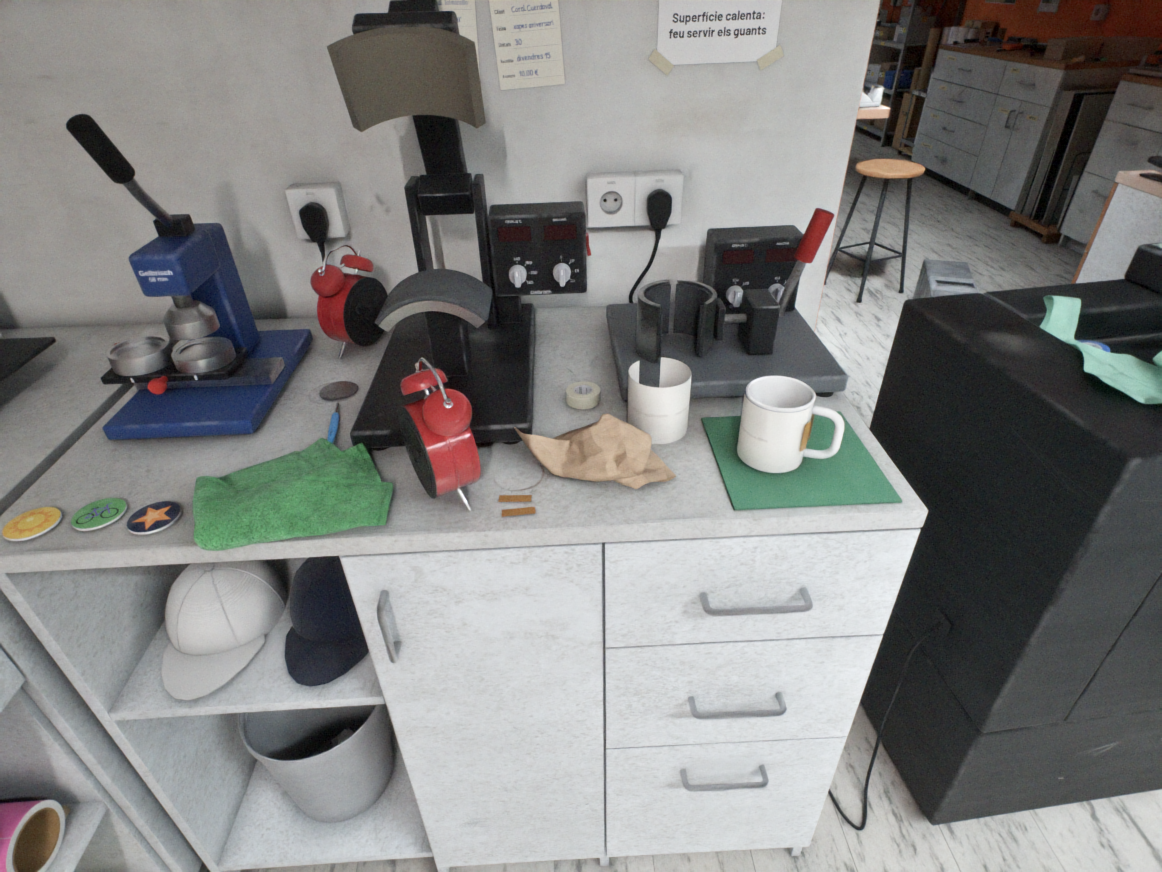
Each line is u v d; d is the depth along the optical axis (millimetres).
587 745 1030
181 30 1030
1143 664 1070
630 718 994
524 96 1097
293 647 1037
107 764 1016
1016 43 4598
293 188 1130
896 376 1250
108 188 1154
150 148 1121
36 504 836
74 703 955
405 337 1108
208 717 1224
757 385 845
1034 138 4175
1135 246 1922
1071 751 1206
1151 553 909
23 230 1189
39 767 976
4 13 1011
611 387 1034
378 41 771
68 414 1011
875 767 1451
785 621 883
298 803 1254
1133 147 3484
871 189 5199
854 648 921
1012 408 978
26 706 898
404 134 1123
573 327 1216
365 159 1142
